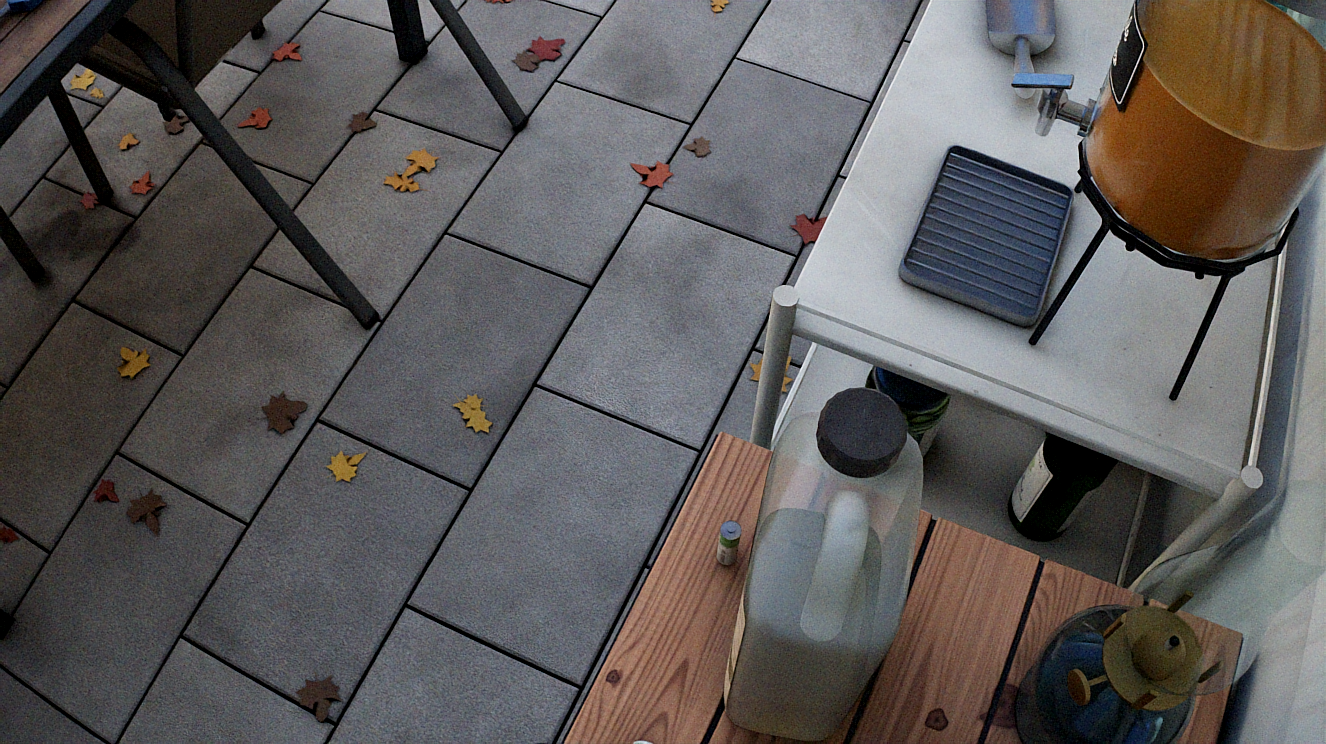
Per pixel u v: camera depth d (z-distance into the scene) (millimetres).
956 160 1068
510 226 2110
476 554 1771
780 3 2452
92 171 2060
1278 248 806
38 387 1914
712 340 1985
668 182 2170
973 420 1313
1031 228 1027
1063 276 1004
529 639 1700
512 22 2408
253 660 1667
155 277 2045
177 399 1907
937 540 826
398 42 2301
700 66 2338
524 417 1901
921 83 1128
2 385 1938
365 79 2316
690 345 1979
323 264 1890
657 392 1930
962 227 1008
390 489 1827
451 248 2083
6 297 2019
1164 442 877
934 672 773
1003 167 1055
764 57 2358
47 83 1346
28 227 2111
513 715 1638
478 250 2081
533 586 1746
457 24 2071
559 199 2145
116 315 1999
